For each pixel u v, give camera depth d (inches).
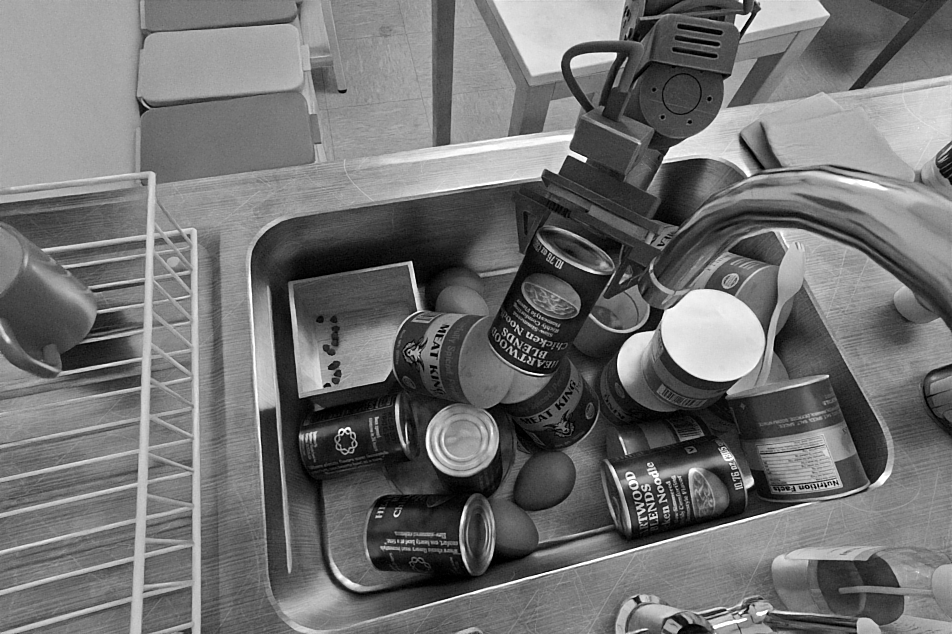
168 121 42.84
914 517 18.29
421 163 23.42
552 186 16.94
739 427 20.60
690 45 13.48
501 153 23.96
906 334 21.33
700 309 20.06
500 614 16.21
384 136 65.74
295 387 23.78
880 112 26.64
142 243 21.01
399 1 76.65
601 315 28.37
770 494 19.55
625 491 18.87
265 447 18.41
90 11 40.42
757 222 7.92
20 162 28.99
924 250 5.53
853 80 75.61
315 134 43.79
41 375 16.05
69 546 16.41
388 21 74.70
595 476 25.00
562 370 21.90
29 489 17.11
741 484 18.75
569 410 22.37
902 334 21.32
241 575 16.20
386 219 23.44
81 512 16.91
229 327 19.59
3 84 28.97
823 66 76.51
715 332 19.61
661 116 14.25
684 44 13.48
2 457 17.46
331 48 62.25
